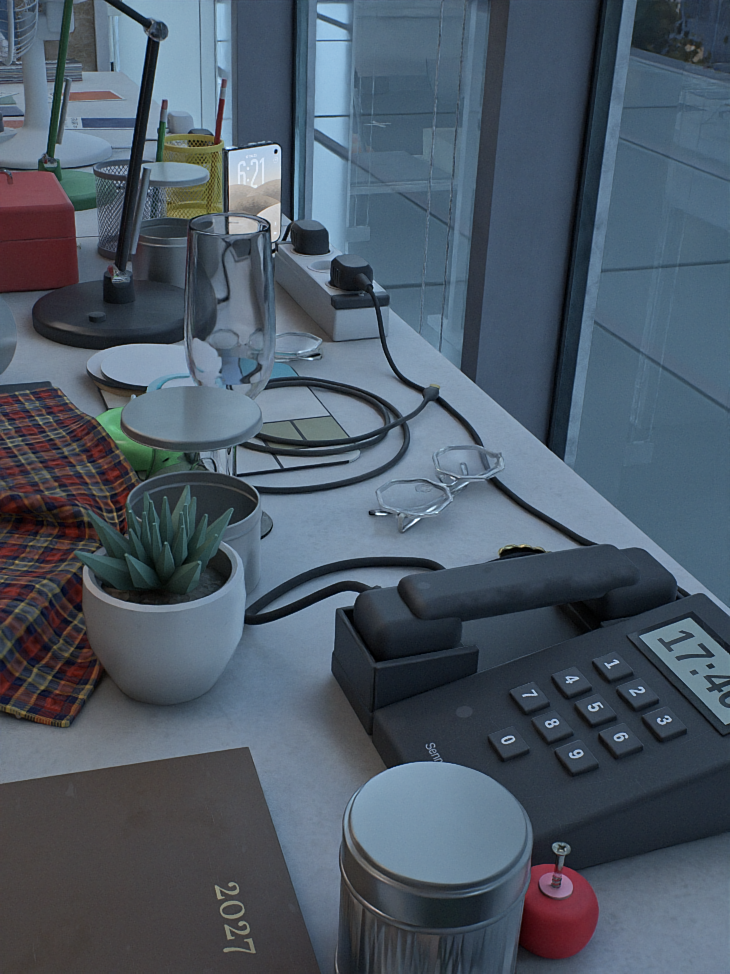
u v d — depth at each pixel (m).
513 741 0.616
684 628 0.673
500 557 0.835
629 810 0.576
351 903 0.493
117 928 0.517
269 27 2.831
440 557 0.845
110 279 1.204
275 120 2.931
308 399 1.070
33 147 1.793
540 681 0.655
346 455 0.974
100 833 0.565
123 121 2.105
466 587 0.675
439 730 0.634
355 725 0.678
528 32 1.625
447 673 0.665
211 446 0.722
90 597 0.660
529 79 1.655
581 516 0.906
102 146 1.855
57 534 0.808
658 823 0.588
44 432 0.946
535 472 0.968
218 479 0.821
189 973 0.498
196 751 0.653
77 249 1.443
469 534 0.875
